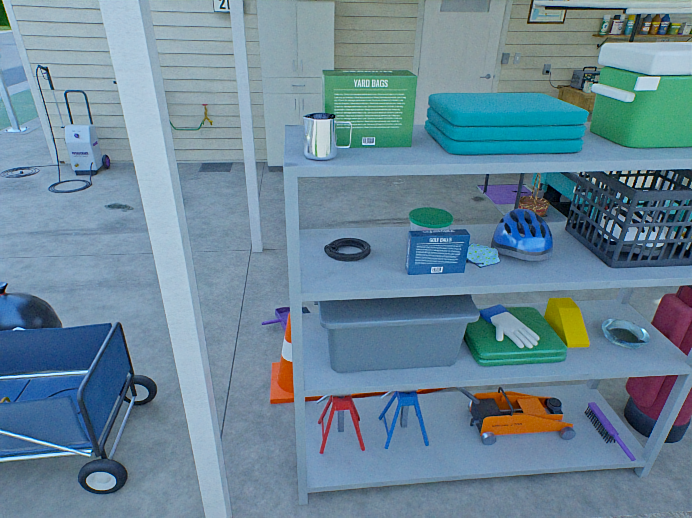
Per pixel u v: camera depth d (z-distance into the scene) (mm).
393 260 1607
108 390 1964
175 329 1322
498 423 2037
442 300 1664
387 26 5193
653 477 2060
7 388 2119
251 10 4979
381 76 1296
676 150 1413
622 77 1418
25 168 5336
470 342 1795
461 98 1464
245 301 3145
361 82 1297
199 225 4160
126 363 2169
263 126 5563
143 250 3737
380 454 2001
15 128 6674
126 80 1003
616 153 1378
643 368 1749
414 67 5436
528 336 1774
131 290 3235
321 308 1601
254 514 1868
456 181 5303
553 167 1305
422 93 5591
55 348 2130
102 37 4957
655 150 1410
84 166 5163
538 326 1859
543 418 2055
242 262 3602
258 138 5625
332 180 5252
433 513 1886
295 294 1414
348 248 1678
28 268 3464
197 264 3561
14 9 4775
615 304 2111
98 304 3085
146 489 1955
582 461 2000
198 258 3642
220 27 5031
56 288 3241
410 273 1521
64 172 5271
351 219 4341
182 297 1274
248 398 2393
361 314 1581
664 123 1388
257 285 3321
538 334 1814
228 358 2651
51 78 5100
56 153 4935
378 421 2154
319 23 4719
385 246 1697
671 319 1971
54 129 5347
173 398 2386
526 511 1905
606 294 3316
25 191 4755
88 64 5064
